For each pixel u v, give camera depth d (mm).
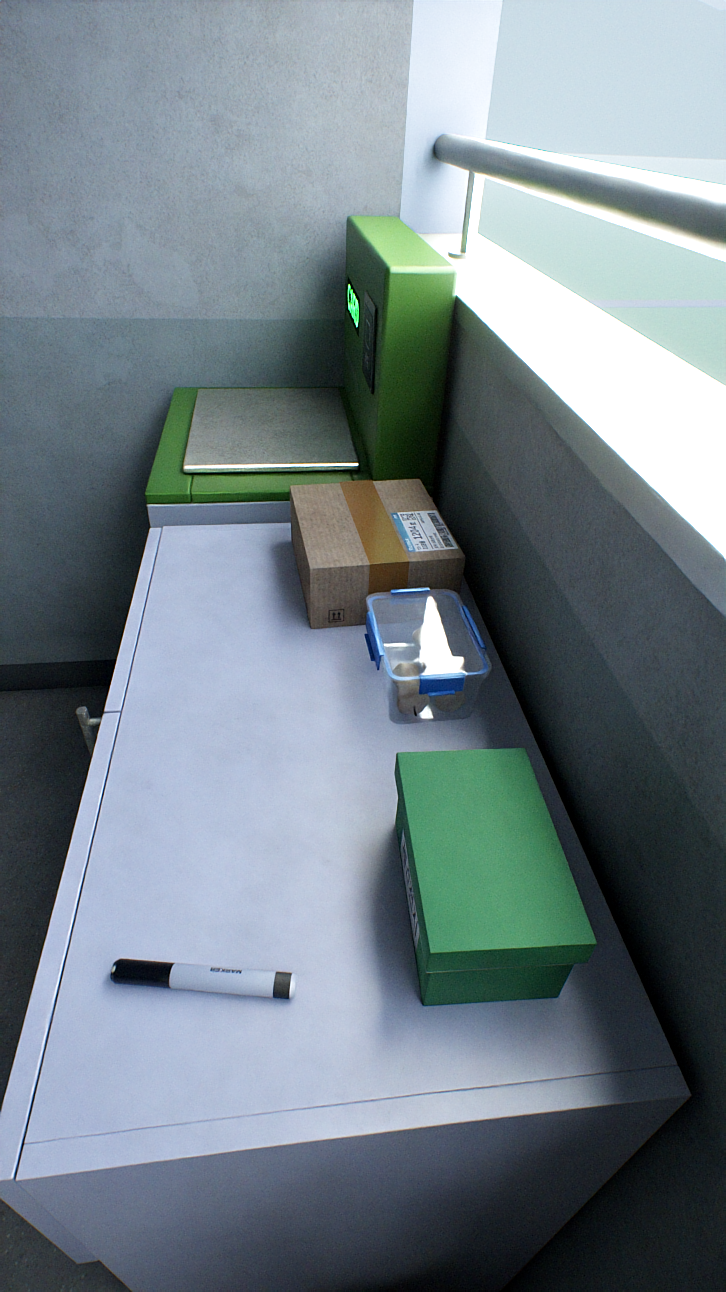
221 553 957
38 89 1136
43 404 1454
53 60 1115
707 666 424
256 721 700
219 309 1373
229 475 1087
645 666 497
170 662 769
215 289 1350
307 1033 467
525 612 735
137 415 1490
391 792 632
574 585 609
